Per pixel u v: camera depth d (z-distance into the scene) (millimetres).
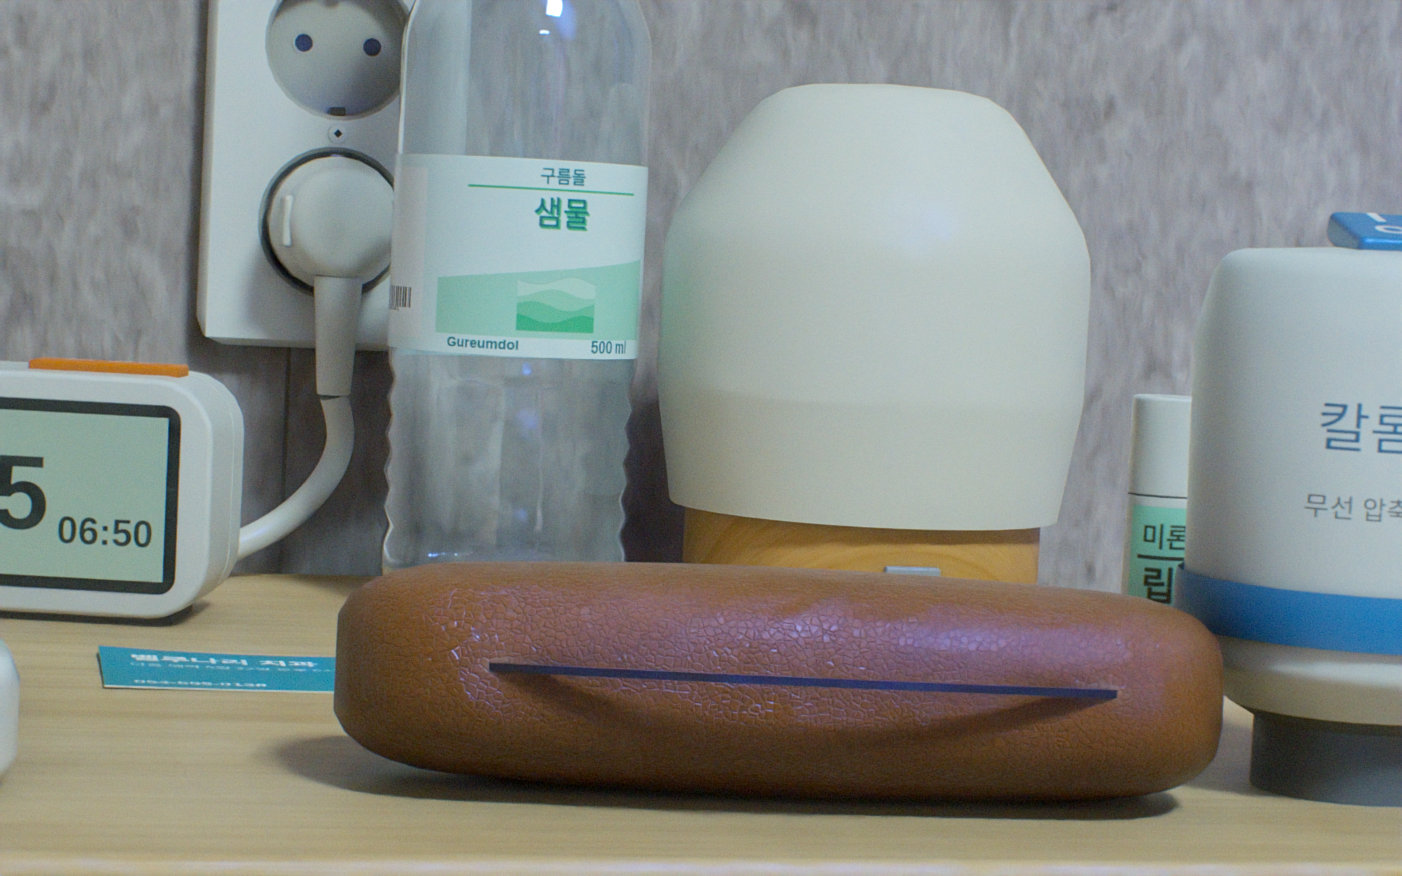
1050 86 908
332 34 860
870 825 525
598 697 517
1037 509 769
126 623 731
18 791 516
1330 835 538
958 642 526
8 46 844
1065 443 773
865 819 531
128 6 850
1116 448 922
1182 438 662
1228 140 922
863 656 523
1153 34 914
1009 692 519
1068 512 920
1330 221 589
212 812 507
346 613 534
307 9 858
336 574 875
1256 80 922
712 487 764
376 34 863
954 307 741
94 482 722
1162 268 920
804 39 891
